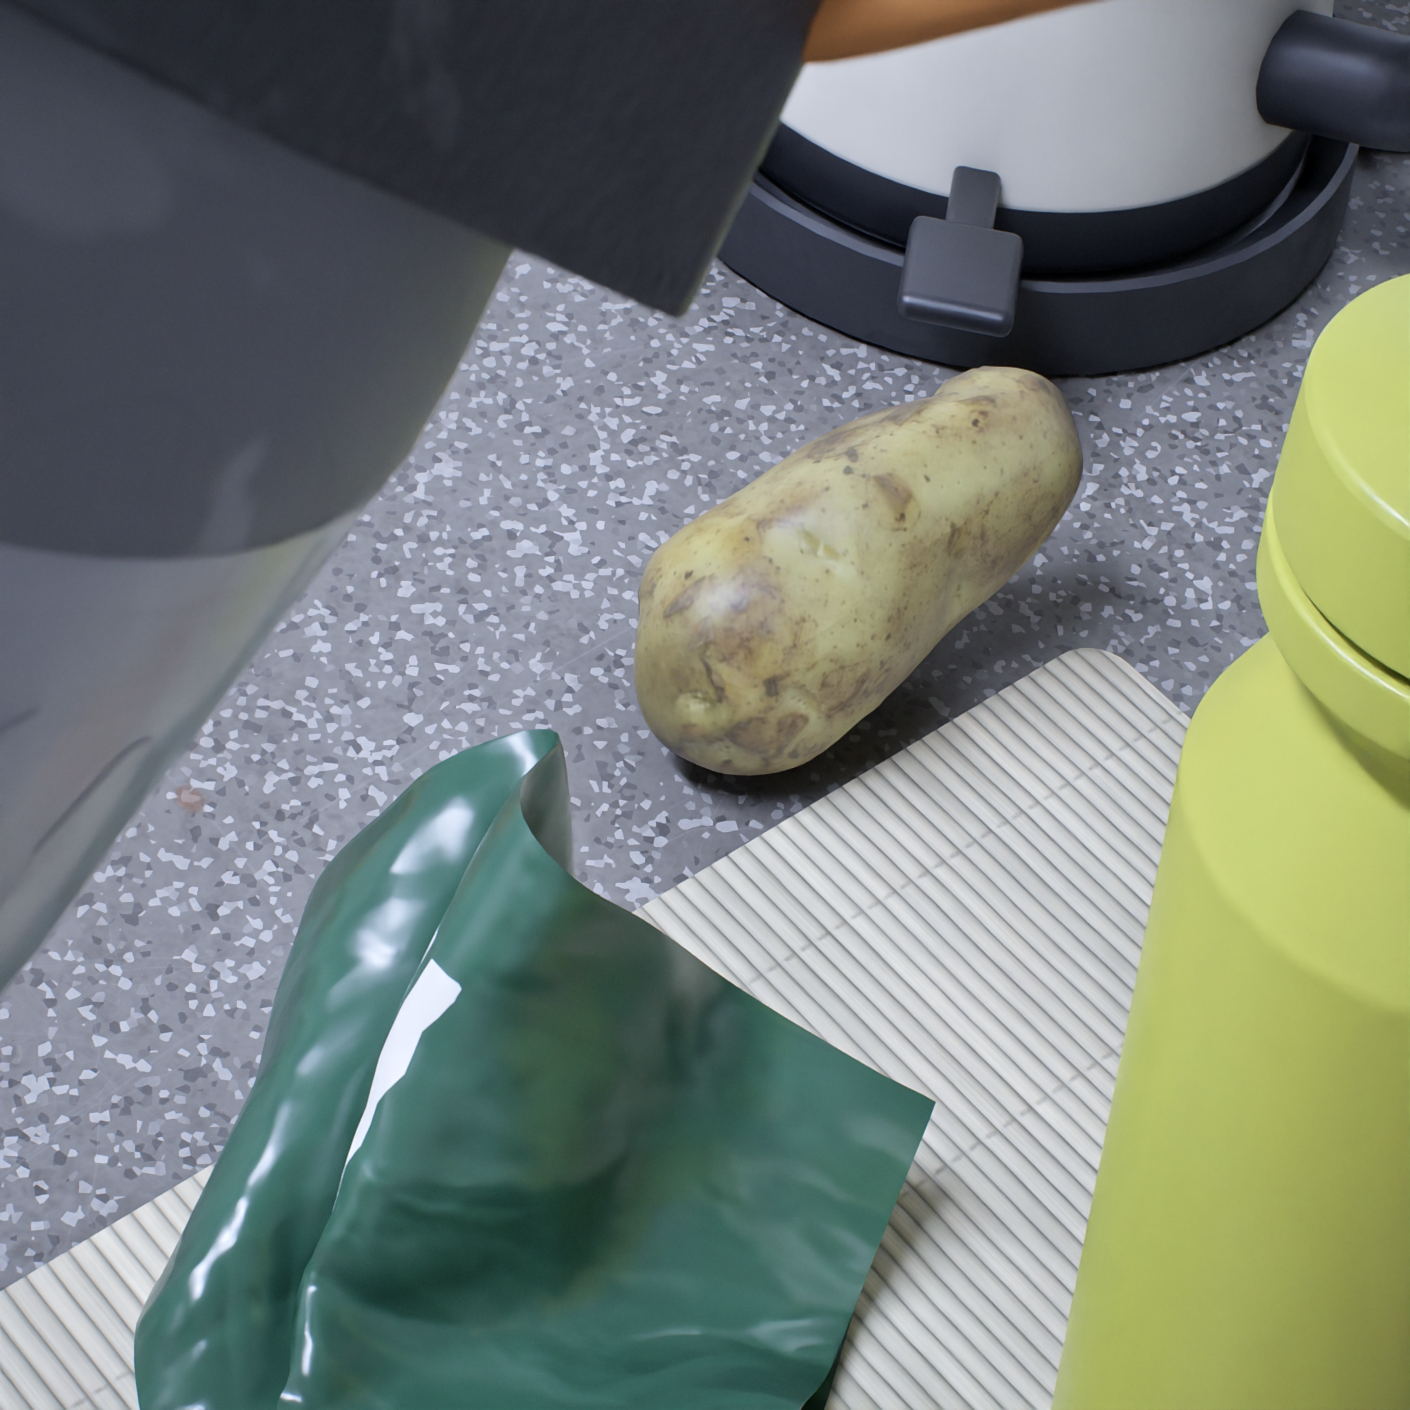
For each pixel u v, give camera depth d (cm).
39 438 16.1
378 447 18.8
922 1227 72.1
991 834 79.3
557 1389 67.8
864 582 77.0
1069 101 87.3
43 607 17.0
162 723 19.0
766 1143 70.1
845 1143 70.3
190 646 18.4
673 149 18.4
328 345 17.3
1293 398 90.7
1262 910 54.0
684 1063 69.5
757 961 76.2
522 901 65.4
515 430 86.9
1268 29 88.9
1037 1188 73.0
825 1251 69.9
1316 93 88.5
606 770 79.9
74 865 19.6
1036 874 78.7
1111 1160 59.8
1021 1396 69.7
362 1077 67.8
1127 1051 58.9
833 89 88.7
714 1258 69.6
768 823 79.3
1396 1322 56.7
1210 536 86.9
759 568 76.6
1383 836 53.1
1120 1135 59.2
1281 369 91.4
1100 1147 73.9
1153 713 82.3
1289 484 52.4
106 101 15.2
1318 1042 54.2
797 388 89.0
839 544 76.9
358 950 68.3
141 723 18.6
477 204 17.2
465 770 69.1
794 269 90.1
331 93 15.8
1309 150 95.1
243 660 20.1
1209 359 91.3
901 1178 70.3
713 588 76.6
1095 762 81.1
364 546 83.8
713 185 18.9
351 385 17.8
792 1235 69.9
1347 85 87.9
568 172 17.7
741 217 90.6
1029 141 87.8
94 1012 74.0
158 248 15.9
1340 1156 55.1
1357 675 51.6
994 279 85.4
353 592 82.7
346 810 78.3
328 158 16.0
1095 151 88.1
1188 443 89.1
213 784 78.4
